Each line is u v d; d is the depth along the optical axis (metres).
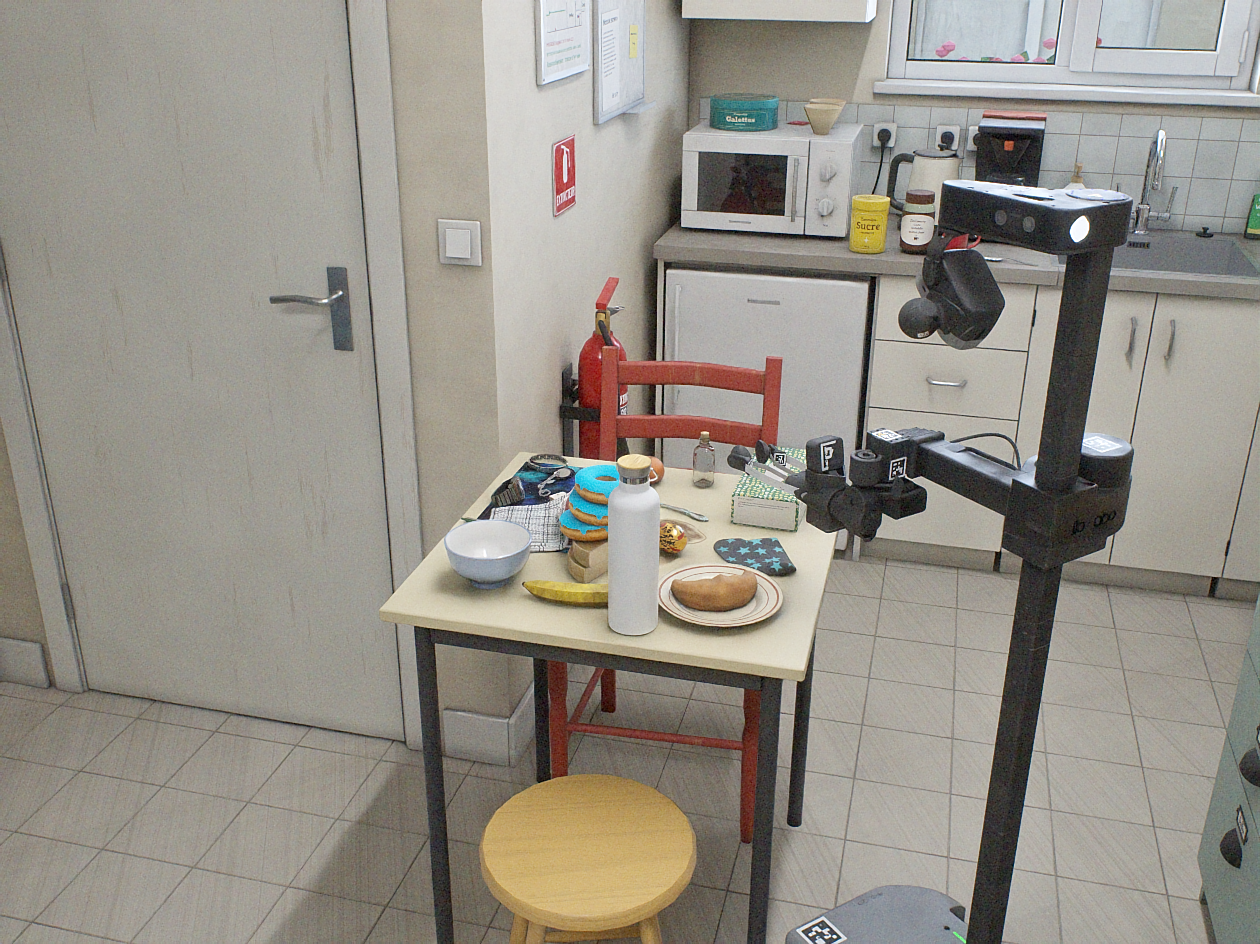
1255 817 1.969
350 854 2.435
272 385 2.488
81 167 2.405
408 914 2.287
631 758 2.725
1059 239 1.315
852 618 3.290
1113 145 3.505
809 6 3.271
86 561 2.792
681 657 1.747
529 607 1.857
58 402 2.639
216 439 2.573
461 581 1.930
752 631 1.797
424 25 2.127
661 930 2.255
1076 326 1.407
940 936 2.031
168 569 2.740
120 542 2.745
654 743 2.776
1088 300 1.390
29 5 2.301
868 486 1.723
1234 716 2.154
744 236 3.436
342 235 2.321
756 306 3.347
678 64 3.568
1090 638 3.205
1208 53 3.430
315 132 2.255
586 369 2.728
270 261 2.380
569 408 2.760
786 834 2.498
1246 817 2.018
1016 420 3.302
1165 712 2.901
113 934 2.237
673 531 1.995
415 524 2.513
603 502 1.880
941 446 1.708
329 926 2.258
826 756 2.737
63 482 2.720
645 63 3.199
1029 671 1.584
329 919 2.274
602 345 2.714
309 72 2.214
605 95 2.830
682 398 3.504
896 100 3.612
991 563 3.534
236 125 2.289
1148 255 3.490
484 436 2.408
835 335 3.323
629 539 1.722
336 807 2.565
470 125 2.175
